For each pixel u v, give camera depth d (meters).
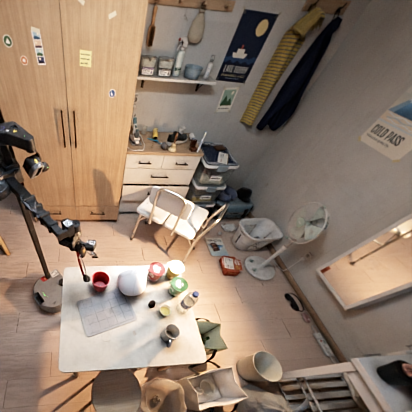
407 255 1.358
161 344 1.106
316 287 2.016
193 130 2.288
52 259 2.224
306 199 2.091
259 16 1.618
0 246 2.213
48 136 1.700
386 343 1.548
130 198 2.420
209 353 1.704
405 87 1.431
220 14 1.596
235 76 1.918
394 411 0.981
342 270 1.708
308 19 1.565
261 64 1.861
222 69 1.870
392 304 1.513
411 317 1.425
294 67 1.894
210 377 1.692
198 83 1.810
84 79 1.415
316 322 2.014
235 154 2.556
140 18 1.205
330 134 1.875
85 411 1.509
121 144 1.794
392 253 1.425
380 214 1.566
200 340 1.132
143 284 1.141
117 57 1.336
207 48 1.750
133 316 1.177
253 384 1.687
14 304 1.917
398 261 1.398
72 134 1.700
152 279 1.287
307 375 1.377
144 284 1.150
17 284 2.032
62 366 1.014
